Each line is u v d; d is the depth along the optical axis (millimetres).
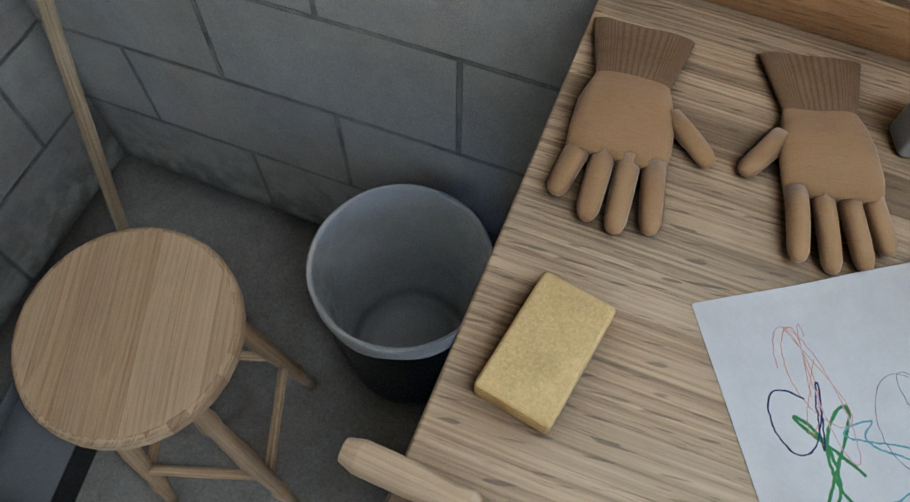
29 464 1394
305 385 1450
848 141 629
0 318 1523
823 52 714
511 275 597
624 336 571
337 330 1128
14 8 1290
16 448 1409
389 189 1253
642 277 596
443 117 1131
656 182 617
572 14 856
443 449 530
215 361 875
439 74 1046
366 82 1129
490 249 1195
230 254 1621
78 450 1406
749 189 636
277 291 1578
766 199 631
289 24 1078
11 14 1289
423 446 531
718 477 519
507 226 618
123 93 1478
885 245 590
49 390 856
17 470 1388
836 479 517
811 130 639
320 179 1467
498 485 518
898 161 651
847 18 696
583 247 609
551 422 515
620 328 574
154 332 893
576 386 552
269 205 1675
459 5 914
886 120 674
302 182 1509
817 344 566
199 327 896
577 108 655
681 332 573
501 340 545
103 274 930
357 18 1009
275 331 1534
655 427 537
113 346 884
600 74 679
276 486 1226
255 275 1596
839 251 586
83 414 843
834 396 546
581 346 541
